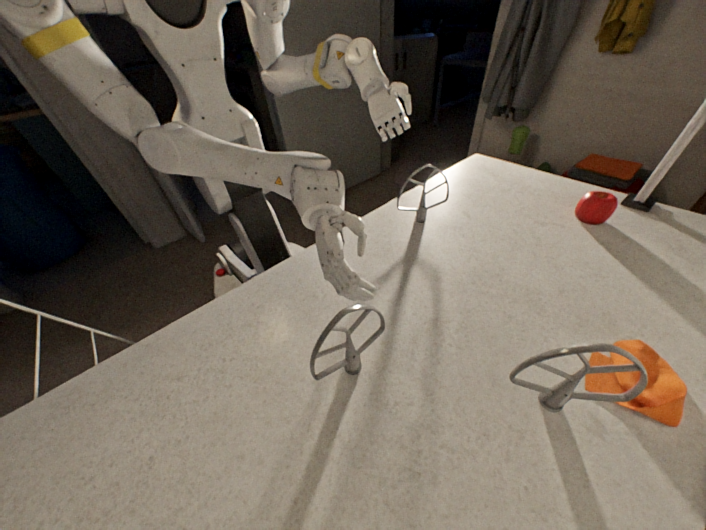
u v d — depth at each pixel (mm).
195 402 453
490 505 335
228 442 407
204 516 349
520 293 558
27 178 1842
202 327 561
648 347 451
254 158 569
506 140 1680
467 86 3989
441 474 360
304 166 565
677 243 622
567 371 440
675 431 373
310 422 417
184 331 558
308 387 455
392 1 1958
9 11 418
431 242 694
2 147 1774
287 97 1809
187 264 1954
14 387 1376
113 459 403
